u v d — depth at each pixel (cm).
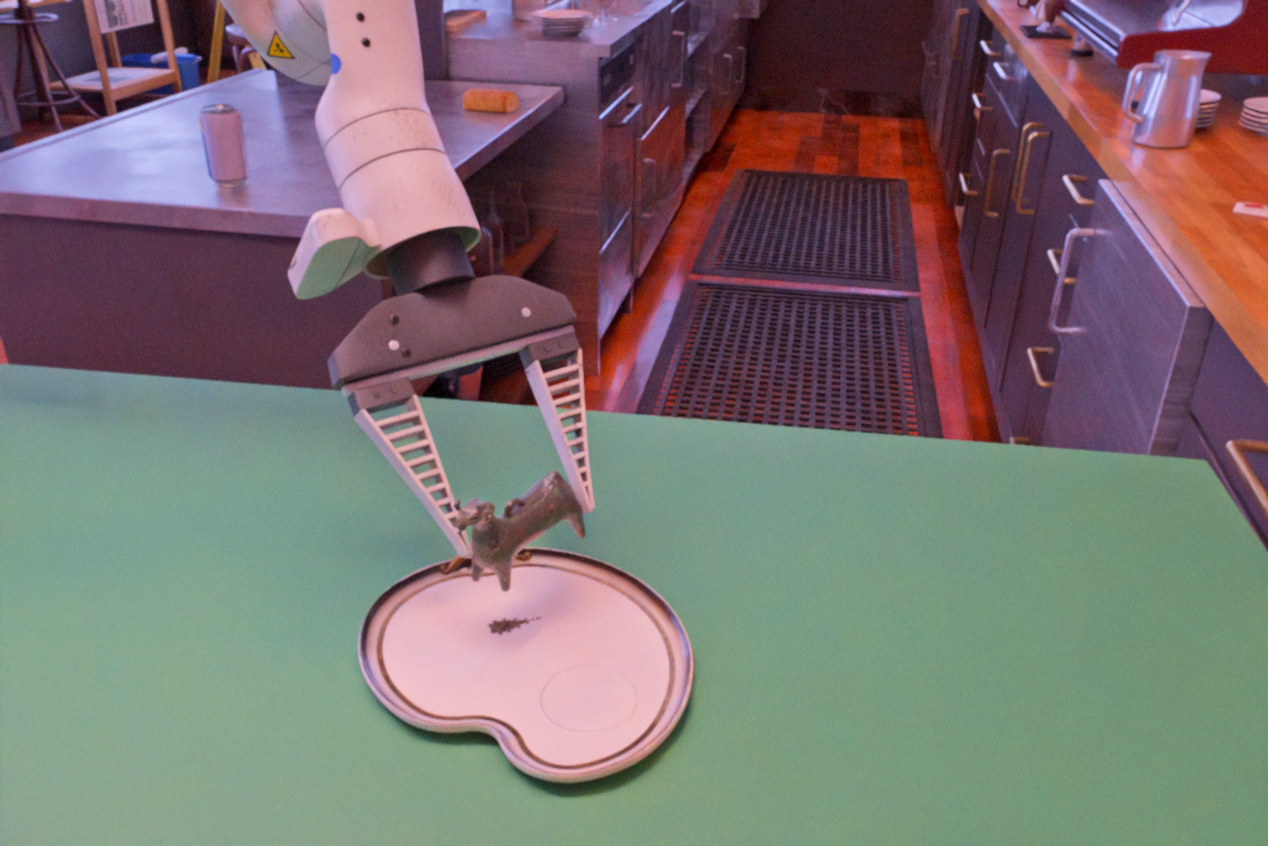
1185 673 64.1
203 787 55.2
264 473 83.1
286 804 54.3
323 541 75.0
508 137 225.2
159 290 182.4
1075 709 61.2
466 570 70.9
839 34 602.2
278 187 181.5
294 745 57.9
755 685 62.6
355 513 78.3
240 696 61.2
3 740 58.0
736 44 556.4
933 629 67.4
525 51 266.2
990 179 286.7
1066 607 69.6
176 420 90.7
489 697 60.4
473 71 271.0
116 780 55.6
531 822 53.5
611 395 293.0
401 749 57.7
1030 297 235.7
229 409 92.6
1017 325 247.7
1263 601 70.5
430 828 53.1
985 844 52.7
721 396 291.0
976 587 71.4
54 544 74.3
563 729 58.1
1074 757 57.9
